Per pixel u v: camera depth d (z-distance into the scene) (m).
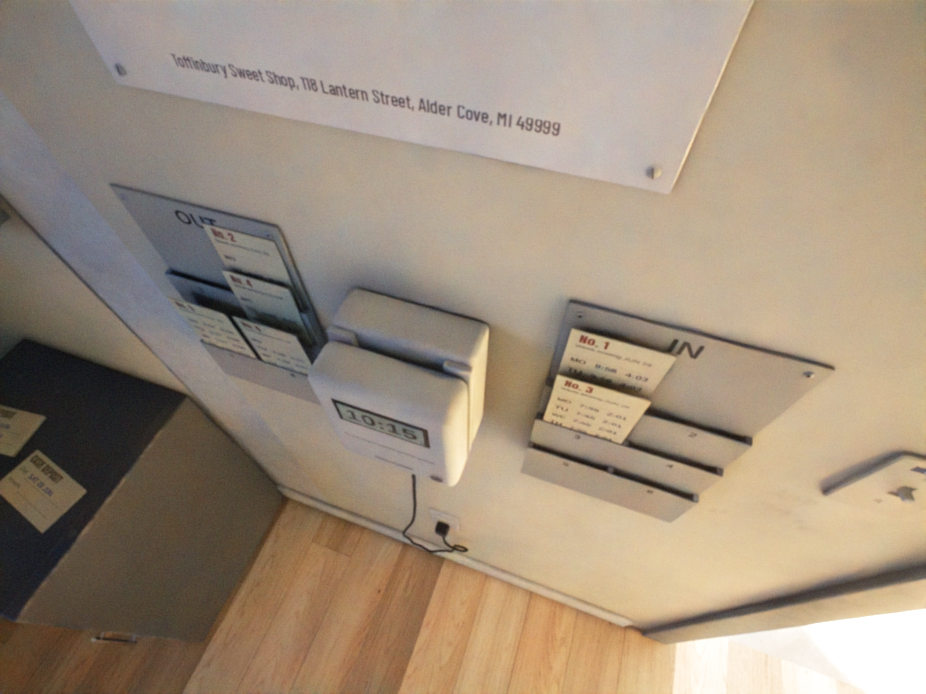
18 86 0.427
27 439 0.997
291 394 0.729
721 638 1.389
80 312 0.868
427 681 1.340
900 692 1.313
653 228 0.319
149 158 0.445
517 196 0.336
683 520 0.680
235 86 0.339
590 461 0.579
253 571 1.508
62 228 0.622
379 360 0.453
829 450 0.441
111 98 0.398
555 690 1.325
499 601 1.451
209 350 0.700
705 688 1.323
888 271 0.287
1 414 1.025
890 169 0.244
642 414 0.476
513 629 1.409
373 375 0.444
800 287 0.316
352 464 1.055
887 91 0.219
